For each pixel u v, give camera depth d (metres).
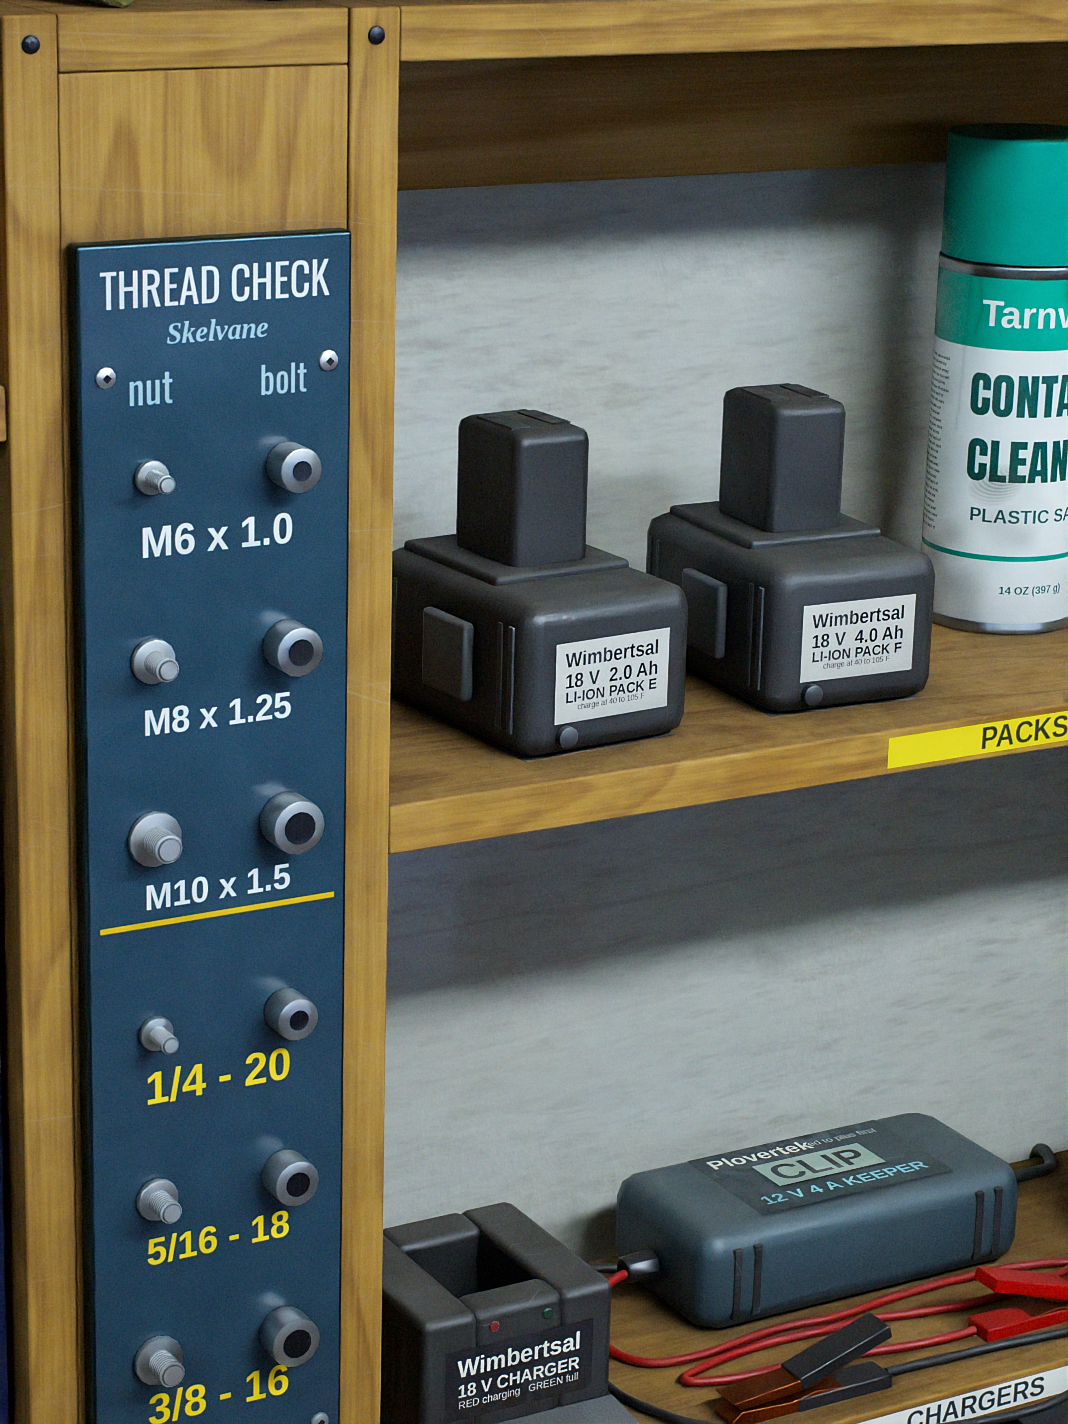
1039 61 1.423
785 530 1.281
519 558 1.217
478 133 1.296
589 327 1.366
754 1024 1.509
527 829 1.175
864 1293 1.436
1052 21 1.196
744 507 1.293
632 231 1.364
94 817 1.078
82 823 1.079
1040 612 1.380
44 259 1.026
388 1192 1.432
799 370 1.425
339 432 1.086
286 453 1.067
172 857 1.080
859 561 1.258
